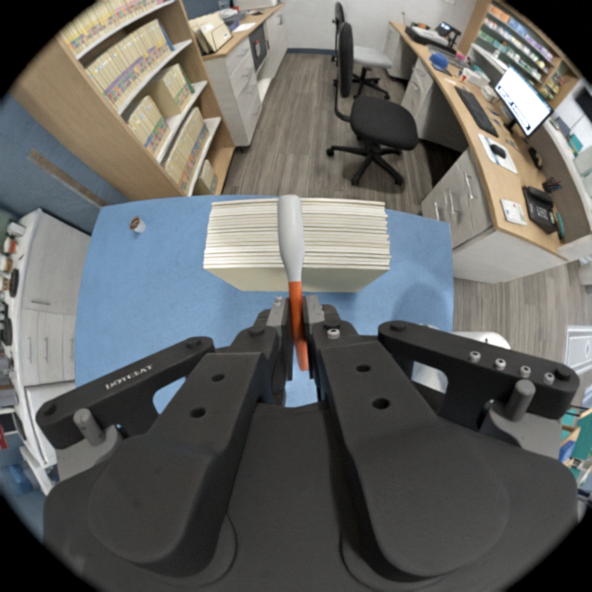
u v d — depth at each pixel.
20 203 0.447
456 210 0.924
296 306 0.100
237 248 0.353
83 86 0.195
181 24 0.352
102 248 0.619
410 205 1.433
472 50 0.616
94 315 0.587
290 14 1.115
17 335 0.473
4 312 0.478
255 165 1.500
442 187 1.039
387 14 0.901
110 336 0.576
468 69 0.705
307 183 1.467
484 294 1.336
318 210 0.355
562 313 1.277
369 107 1.023
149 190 0.870
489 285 1.344
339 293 0.579
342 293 0.578
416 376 0.377
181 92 0.669
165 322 0.578
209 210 0.620
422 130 1.337
